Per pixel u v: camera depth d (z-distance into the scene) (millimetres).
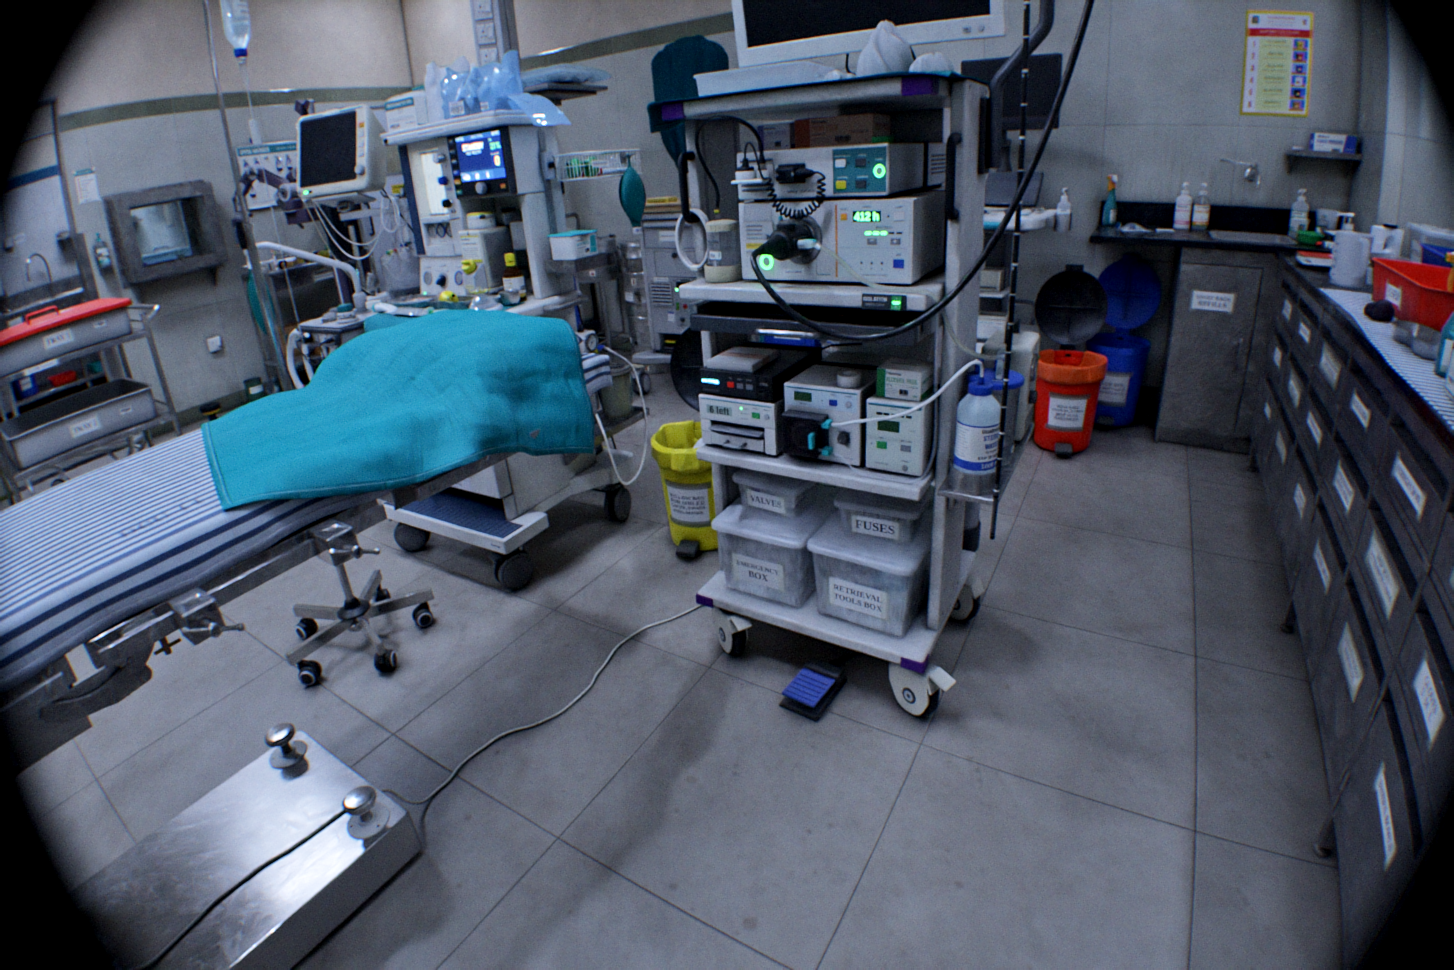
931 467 1524
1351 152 2525
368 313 2386
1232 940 1076
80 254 3586
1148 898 1180
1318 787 1331
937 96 1242
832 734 1633
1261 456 2463
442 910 1262
